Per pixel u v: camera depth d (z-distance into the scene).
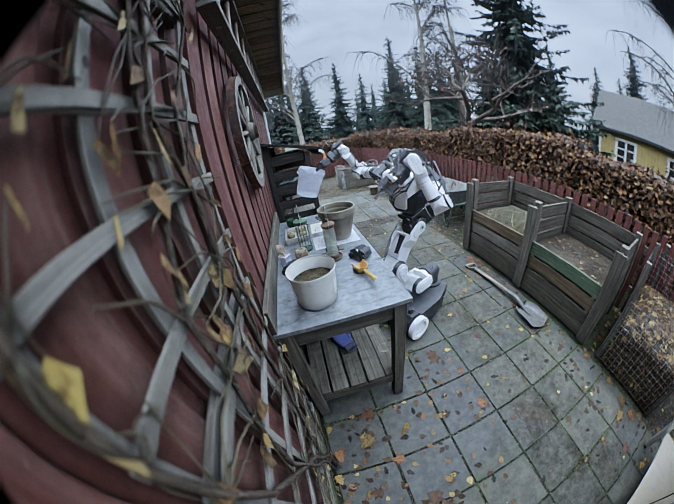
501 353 1.476
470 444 1.001
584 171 1.719
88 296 0.134
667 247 0.630
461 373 1.433
